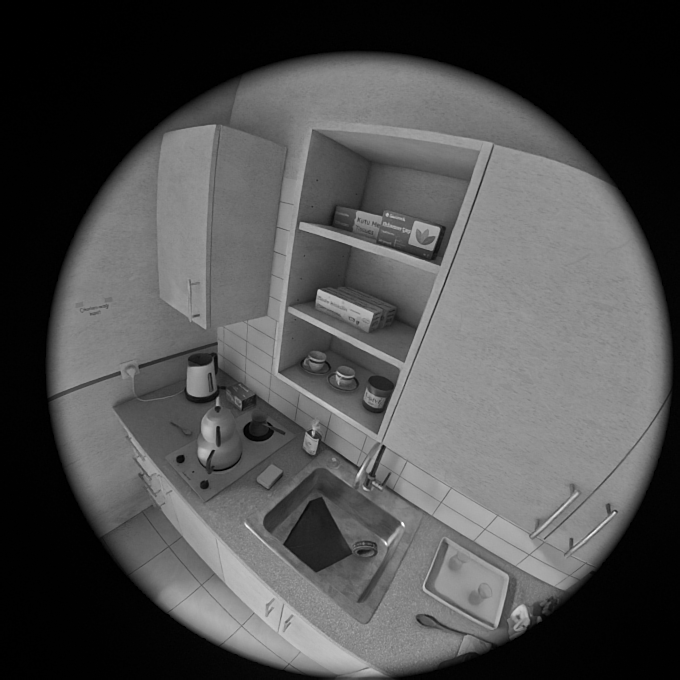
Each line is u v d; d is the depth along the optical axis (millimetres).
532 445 530
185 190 852
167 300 1137
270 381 1426
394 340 746
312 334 948
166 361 1357
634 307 372
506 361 510
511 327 487
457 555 997
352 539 1135
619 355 405
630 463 433
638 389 400
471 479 629
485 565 973
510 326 488
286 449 1262
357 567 1037
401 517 1098
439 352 575
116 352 1112
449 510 1080
